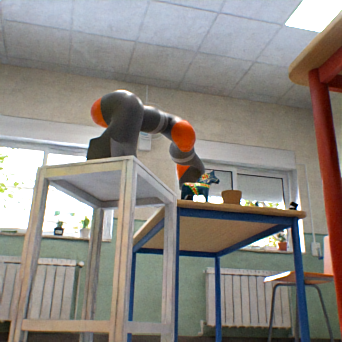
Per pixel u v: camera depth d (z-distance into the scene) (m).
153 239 2.716
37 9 3.790
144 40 4.163
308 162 5.035
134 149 1.780
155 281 4.071
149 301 3.987
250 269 4.347
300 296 1.970
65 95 4.607
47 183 1.589
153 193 1.730
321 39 0.851
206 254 3.075
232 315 3.994
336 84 0.946
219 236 2.592
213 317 3.944
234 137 4.921
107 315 3.851
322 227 4.740
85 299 1.804
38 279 3.710
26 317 1.400
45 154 4.403
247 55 4.354
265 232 2.398
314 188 4.914
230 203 2.134
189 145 2.204
